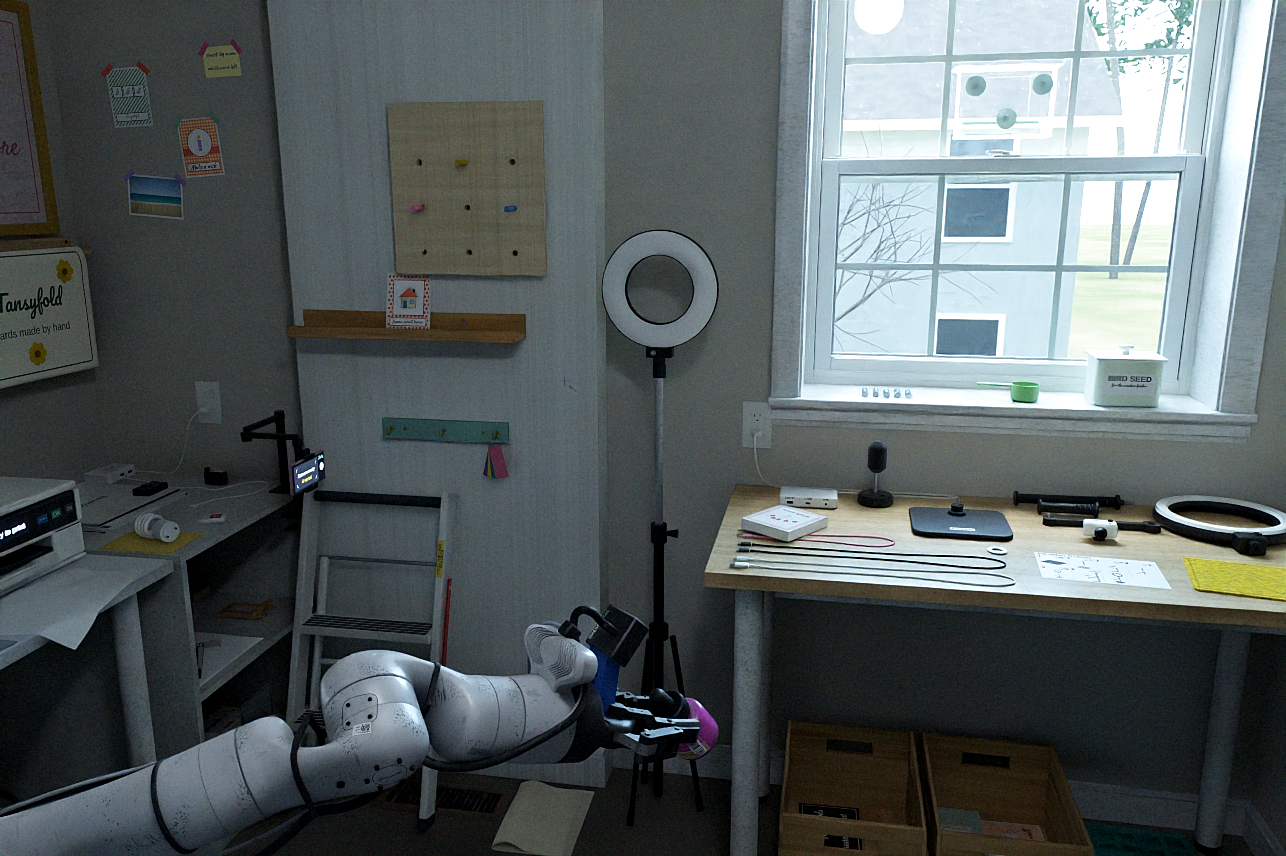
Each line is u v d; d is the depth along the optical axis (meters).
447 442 2.485
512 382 2.419
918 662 2.493
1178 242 2.346
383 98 2.321
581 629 2.533
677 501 2.515
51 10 2.528
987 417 2.311
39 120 2.493
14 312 2.349
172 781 0.729
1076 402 2.329
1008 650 2.444
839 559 1.967
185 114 2.525
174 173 2.566
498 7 2.227
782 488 2.345
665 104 2.304
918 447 2.374
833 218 2.475
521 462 2.461
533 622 2.553
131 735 2.118
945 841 2.076
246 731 0.753
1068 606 1.791
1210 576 1.872
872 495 2.297
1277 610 1.732
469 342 2.416
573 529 2.475
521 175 2.267
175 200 2.581
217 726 2.720
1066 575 1.884
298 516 2.585
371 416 2.508
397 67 2.299
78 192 2.627
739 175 2.309
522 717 0.835
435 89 2.294
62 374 2.503
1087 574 1.889
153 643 2.200
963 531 2.091
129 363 2.714
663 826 2.455
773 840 2.402
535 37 2.227
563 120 2.256
